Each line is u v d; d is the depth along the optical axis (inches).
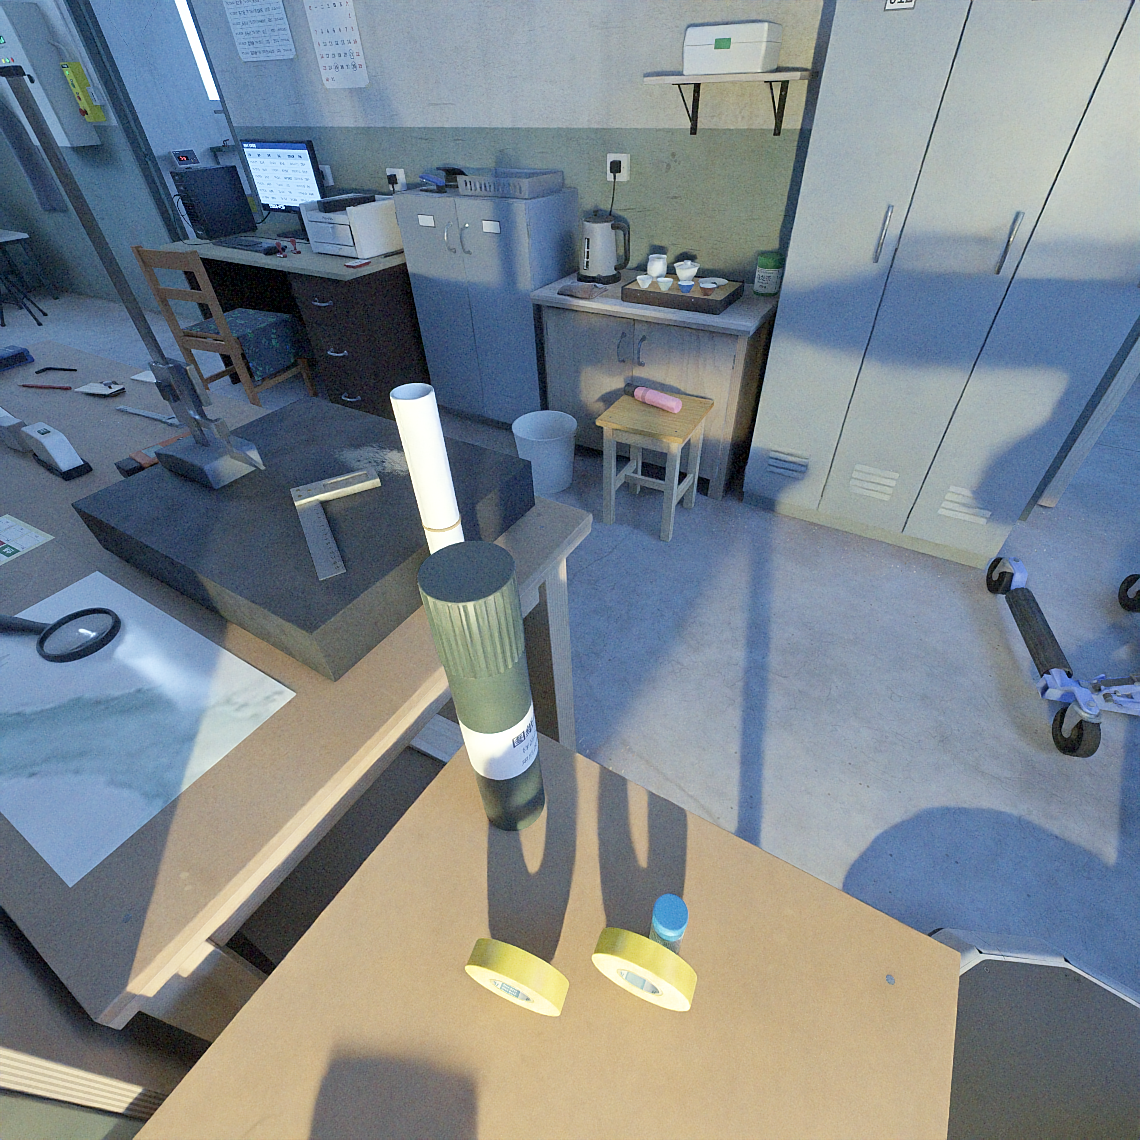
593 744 59.11
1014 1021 33.33
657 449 76.14
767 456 83.18
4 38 131.69
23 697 25.25
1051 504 87.82
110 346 157.30
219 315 103.45
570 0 77.90
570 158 89.83
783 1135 15.36
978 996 34.27
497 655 15.26
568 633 39.95
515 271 89.58
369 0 91.67
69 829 20.63
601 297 83.35
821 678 64.82
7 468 41.08
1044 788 54.28
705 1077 16.29
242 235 120.37
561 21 79.85
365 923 19.51
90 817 20.96
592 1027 17.21
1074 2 46.23
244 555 26.82
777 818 52.74
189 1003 20.33
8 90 142.31
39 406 49.24
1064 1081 31.31
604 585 77.69
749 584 77.11
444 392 113.62
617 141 84.99
